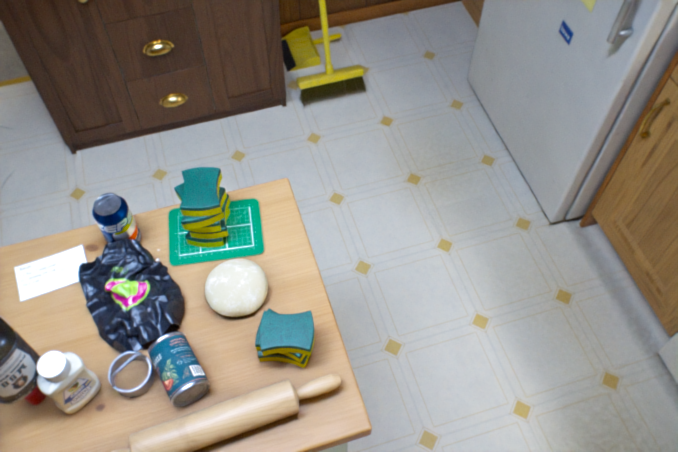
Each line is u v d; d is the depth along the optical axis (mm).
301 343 1043
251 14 2212
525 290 2184
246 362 1111
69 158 2484
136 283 1144
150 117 2437
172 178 2435
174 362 1041
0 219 2329
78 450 1029
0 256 1224
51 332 1140
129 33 2117
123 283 1137
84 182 2422
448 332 2099
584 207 2259
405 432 1923
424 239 2292
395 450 1894
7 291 1183
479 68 2525
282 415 1027
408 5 2931
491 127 2583
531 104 2205
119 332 1133
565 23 1895
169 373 1035
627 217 2043
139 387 1053
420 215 2348
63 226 2314
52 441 1037
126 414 1061
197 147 2518
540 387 2000
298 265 1217
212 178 1153
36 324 1148
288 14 2785
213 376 1097
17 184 2415
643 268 2030
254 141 2536
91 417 1058
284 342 1044
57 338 1133
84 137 2417
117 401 1073
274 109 2630
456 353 2060
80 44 2103
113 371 1084
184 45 2221
